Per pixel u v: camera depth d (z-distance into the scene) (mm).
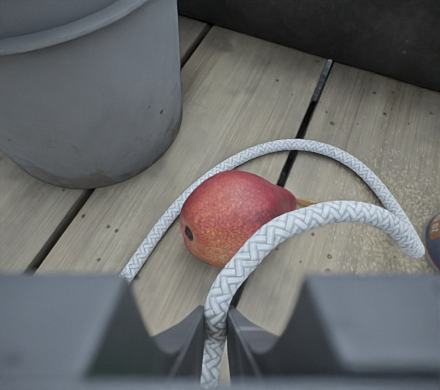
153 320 209
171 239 235
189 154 270
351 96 309
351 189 260
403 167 272
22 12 118
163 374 51
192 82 309
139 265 218
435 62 280
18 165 242
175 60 216
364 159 275
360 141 283
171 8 181
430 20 247
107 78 163
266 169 266
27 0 115
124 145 217
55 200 247
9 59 133
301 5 281
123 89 177
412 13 248
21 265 223
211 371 128
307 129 290
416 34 263
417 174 269
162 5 167
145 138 228
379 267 231
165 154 270
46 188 252
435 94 313
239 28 336
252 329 89
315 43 314
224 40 339
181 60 328
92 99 169
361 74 323
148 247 222
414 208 254
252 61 326
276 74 318
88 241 232
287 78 316
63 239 232
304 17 291
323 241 239
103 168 228
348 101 305
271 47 336
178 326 93
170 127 253
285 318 213
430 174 269
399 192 260
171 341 76
